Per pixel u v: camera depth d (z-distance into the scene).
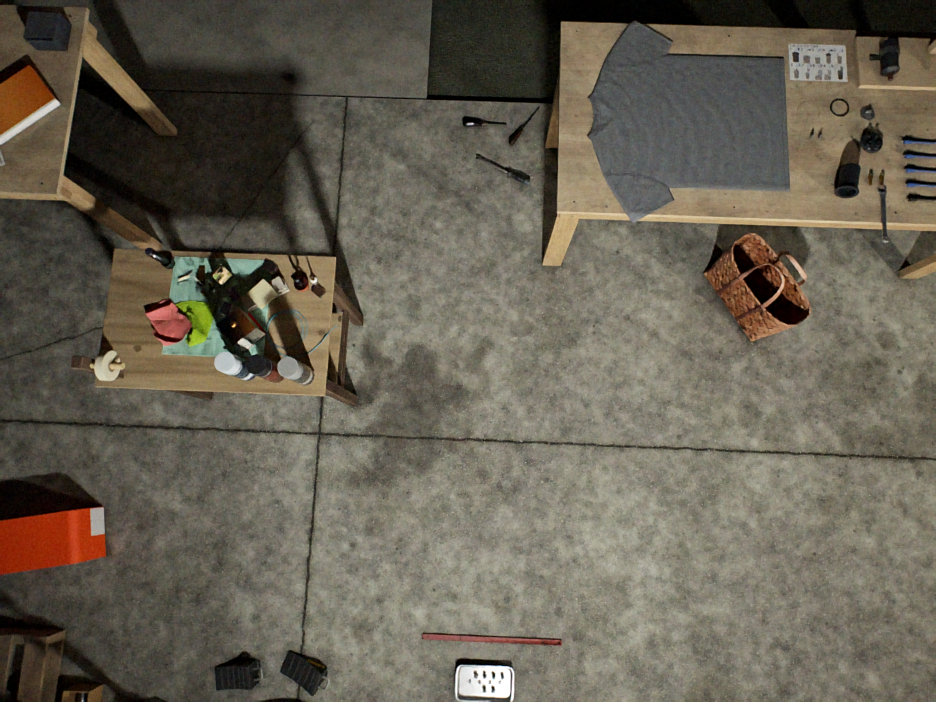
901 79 2.339
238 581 2.847
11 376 3.017
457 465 2.925
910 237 3.088
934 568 2.826
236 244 3.118
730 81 2.361
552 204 3.136
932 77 2.340
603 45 2.397
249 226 3.133
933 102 2.343
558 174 2.310
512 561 2.850
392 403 2.977
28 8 2.449
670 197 2.284
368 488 2.911
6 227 3.145
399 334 3.032
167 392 2.996
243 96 3.253
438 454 2.934
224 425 2.967
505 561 2.850
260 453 2.943
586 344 3.015
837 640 2.779
